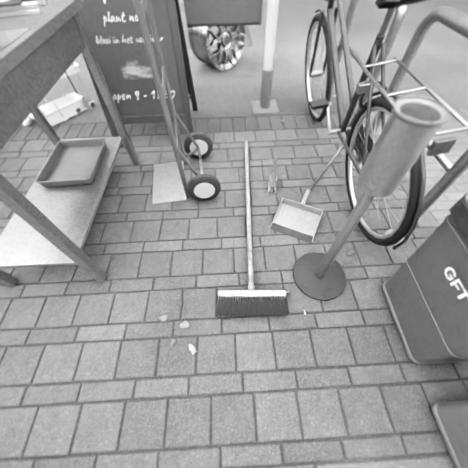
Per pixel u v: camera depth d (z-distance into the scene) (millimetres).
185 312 1112
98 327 1079
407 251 1281
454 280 745
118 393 936
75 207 1226
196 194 1434
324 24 1460
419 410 893
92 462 823
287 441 851
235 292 1089
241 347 1024
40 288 1189
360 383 944
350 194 1429
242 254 1285
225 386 943
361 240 1328
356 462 816
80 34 1112
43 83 873
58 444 851
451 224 746
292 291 1163
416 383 944
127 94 1609
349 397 919
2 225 1421
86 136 1929
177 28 1392
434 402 906
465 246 701
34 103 827
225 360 997
